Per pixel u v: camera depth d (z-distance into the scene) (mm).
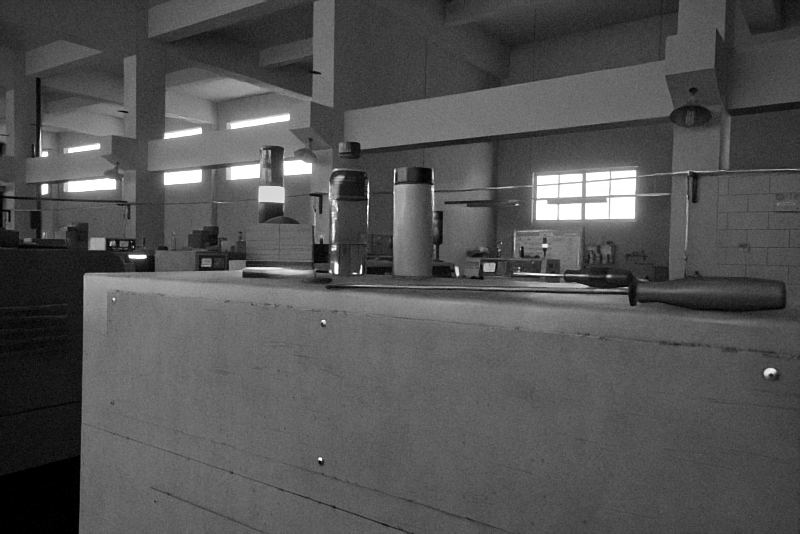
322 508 715
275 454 756
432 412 623
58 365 2390
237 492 802
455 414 607
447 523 617
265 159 1254
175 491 879
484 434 589
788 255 6807
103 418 989
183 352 863
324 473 709
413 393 636
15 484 2311
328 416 705
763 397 456
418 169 1007
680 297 523
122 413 952
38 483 2376
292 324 738
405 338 642
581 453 534
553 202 12755
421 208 1010
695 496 483
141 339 922
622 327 516
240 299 797
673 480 492
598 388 525
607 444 521
